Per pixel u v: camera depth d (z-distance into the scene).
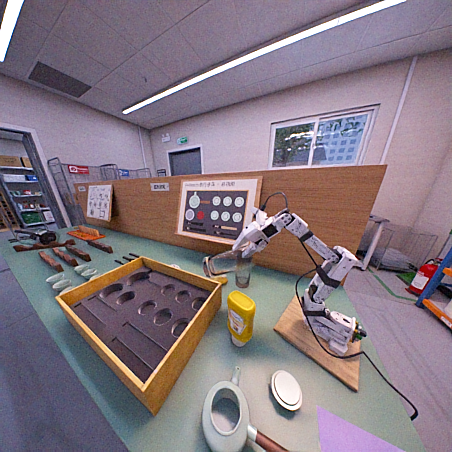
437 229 1.649
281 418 0.230
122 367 0.227
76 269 0.629
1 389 0.765
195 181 0.706
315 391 0.261
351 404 0.243
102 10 1.124
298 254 0.589
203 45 1.471
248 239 0.327
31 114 1.955
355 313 0.427
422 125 1.670
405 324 1.154
